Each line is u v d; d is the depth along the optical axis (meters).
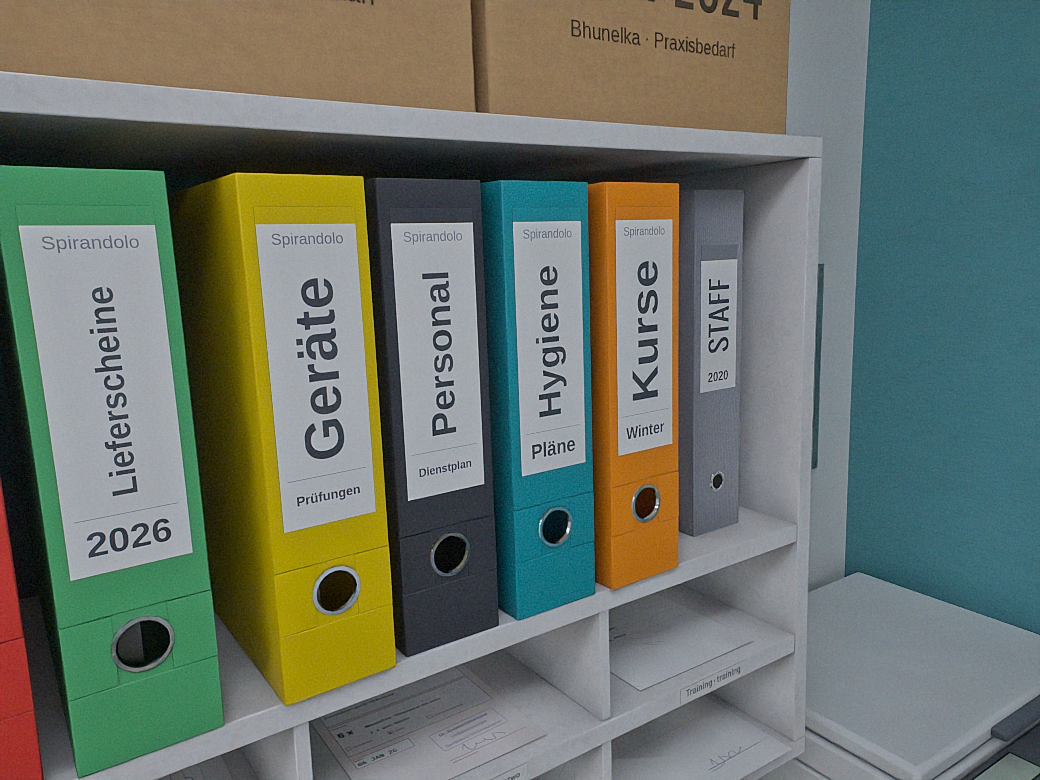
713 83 0.658
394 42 0.500
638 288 0.610
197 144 0.497
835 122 1.226
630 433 0.625
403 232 0.500
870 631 1.125
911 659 1.049
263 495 0.472
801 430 0.755
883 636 1.110
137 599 0.437
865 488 1.344
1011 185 1.104
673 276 0.630
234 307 0.470
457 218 0.520
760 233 0.763
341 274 0.475
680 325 0.722
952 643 1.088
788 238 0.738
